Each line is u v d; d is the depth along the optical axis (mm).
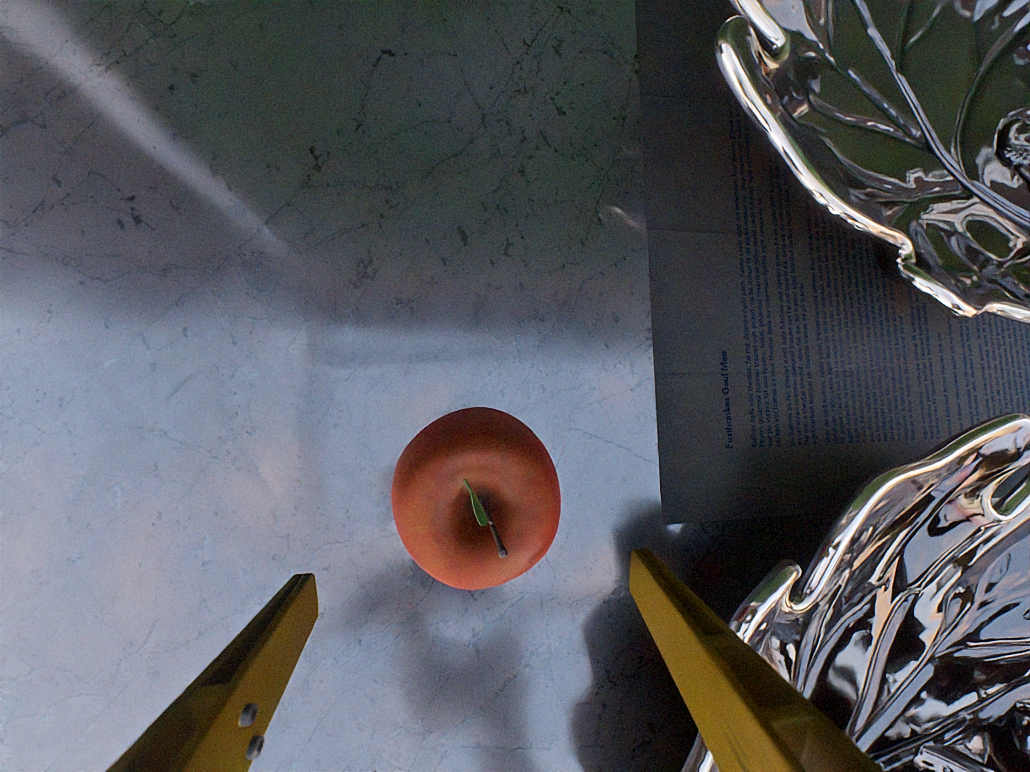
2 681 129
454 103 173
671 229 186
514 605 159
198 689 55
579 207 179
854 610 174
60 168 145
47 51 147
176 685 138
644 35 192
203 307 149
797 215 199
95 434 140
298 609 74
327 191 160
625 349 177
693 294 185
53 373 139
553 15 185
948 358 207
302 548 148
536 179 176
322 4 166
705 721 62
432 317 163
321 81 164
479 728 153
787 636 161
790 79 171
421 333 162
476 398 164
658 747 164
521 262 172
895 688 177
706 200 190
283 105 160
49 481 136
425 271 164
